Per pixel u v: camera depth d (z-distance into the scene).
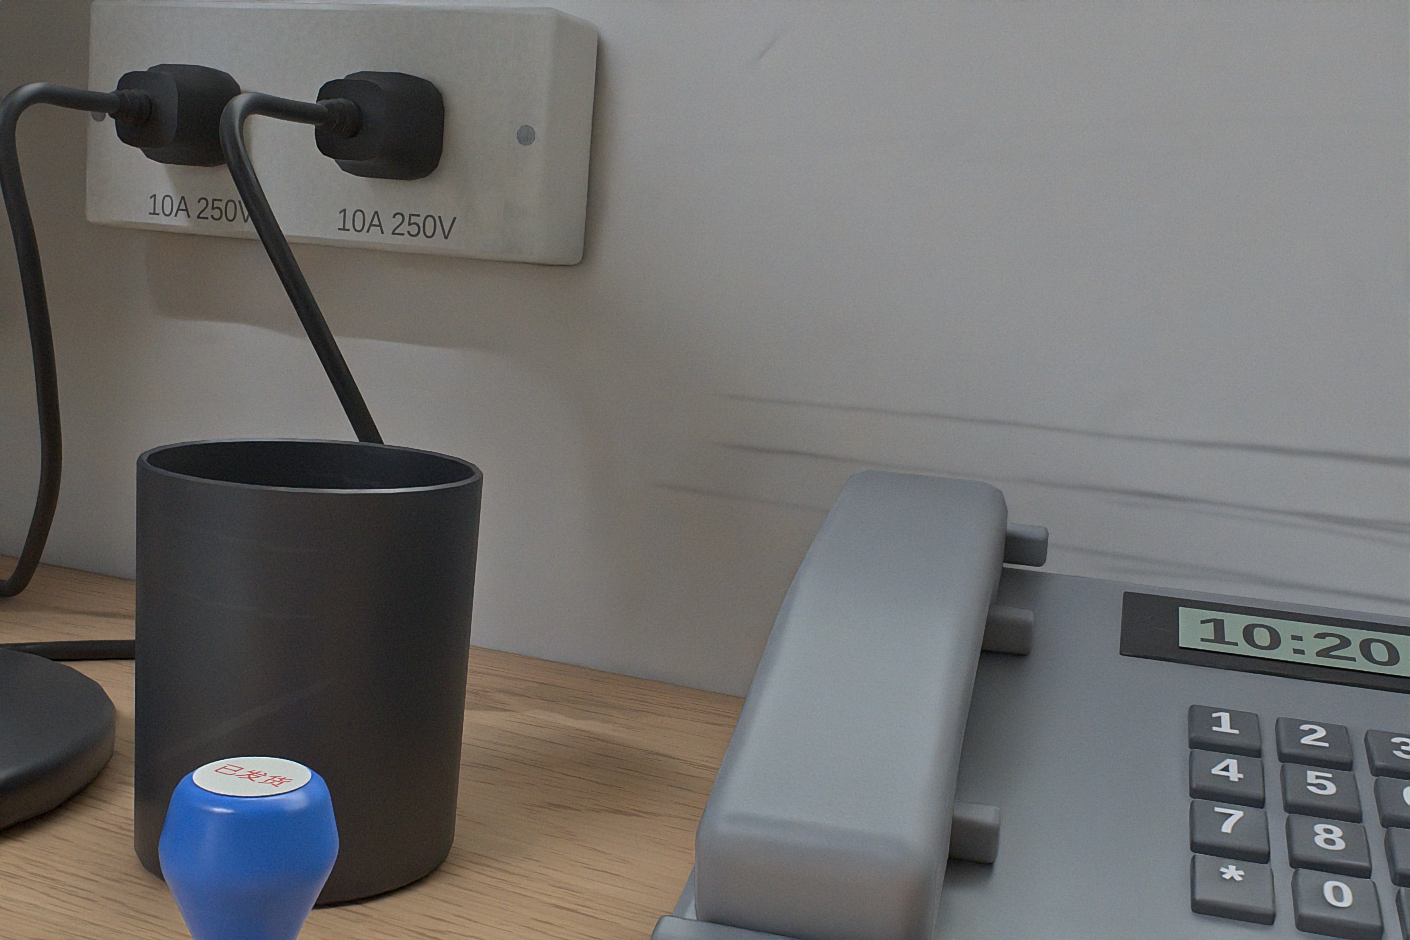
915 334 0.530
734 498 0.561
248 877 0.251
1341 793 0.348
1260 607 0.433
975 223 0.518
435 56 0.546
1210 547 0.500
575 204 0.558
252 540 0.348
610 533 0.581
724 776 0.307
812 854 0.290
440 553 0.369
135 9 0.594
